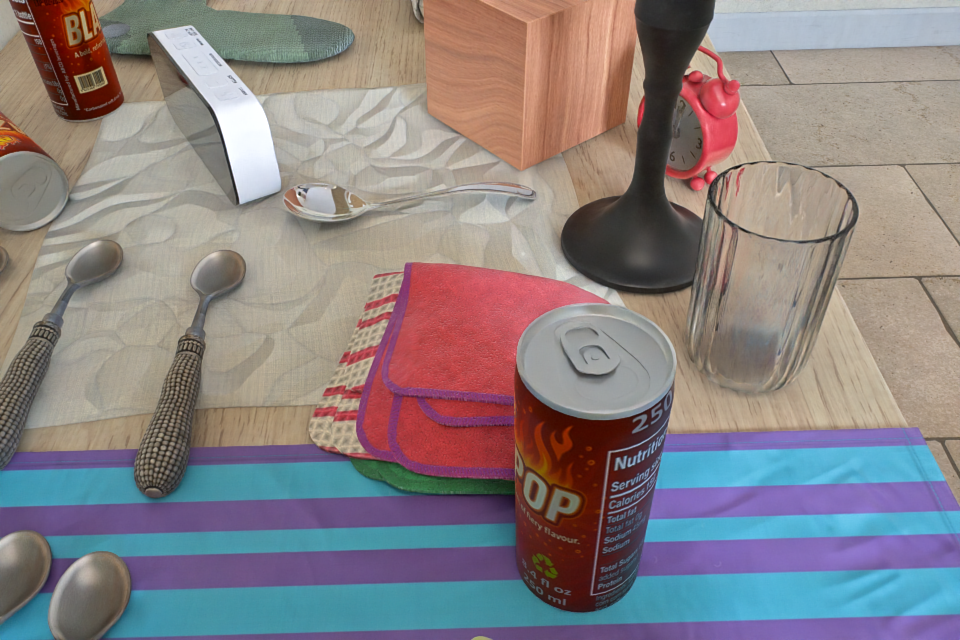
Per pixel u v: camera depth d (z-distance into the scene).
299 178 0.594
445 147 0.621
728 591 0.353
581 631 0.341
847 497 0.387
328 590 0.357
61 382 0.451
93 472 0.406
